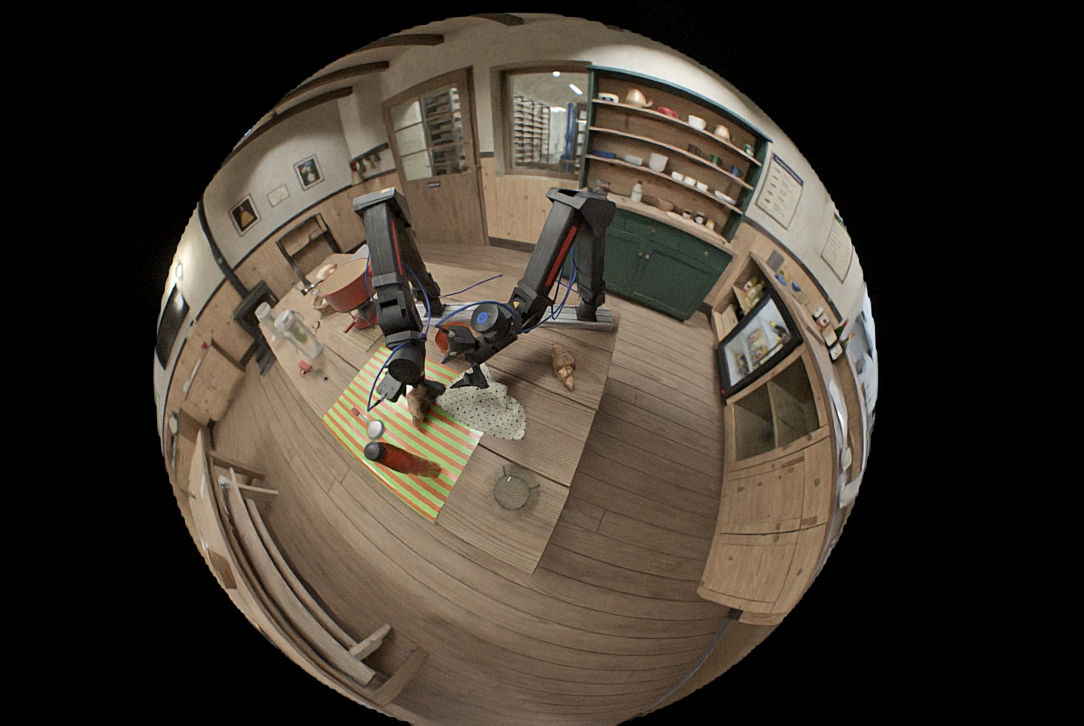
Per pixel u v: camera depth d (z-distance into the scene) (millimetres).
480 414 512
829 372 354
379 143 1511
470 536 373
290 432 1195
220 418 1143
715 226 1118
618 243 1445
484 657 531
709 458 1067
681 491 985
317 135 961
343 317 757
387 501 1014
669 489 1003
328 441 1183
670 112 515
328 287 574
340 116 988
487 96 935
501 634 628
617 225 1324
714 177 805
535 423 507
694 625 463
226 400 1224
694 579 669
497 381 571
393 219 301
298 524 834
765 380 817
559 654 536
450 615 682
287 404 1332
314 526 855
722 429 1162
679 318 1722
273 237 1400
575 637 597
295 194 1345
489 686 384
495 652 556
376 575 763
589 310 611
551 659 518
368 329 695
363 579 733
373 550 844
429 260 2385
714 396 1308
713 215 1059
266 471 987
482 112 1099
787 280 827
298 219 1616
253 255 1232
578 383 563
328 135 1111
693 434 1168
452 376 581
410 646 523
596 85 594
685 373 1430
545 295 399
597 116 874
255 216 965
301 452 1119
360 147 1559
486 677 435
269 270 1569
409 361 331
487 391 506
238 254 995
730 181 735
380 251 293
